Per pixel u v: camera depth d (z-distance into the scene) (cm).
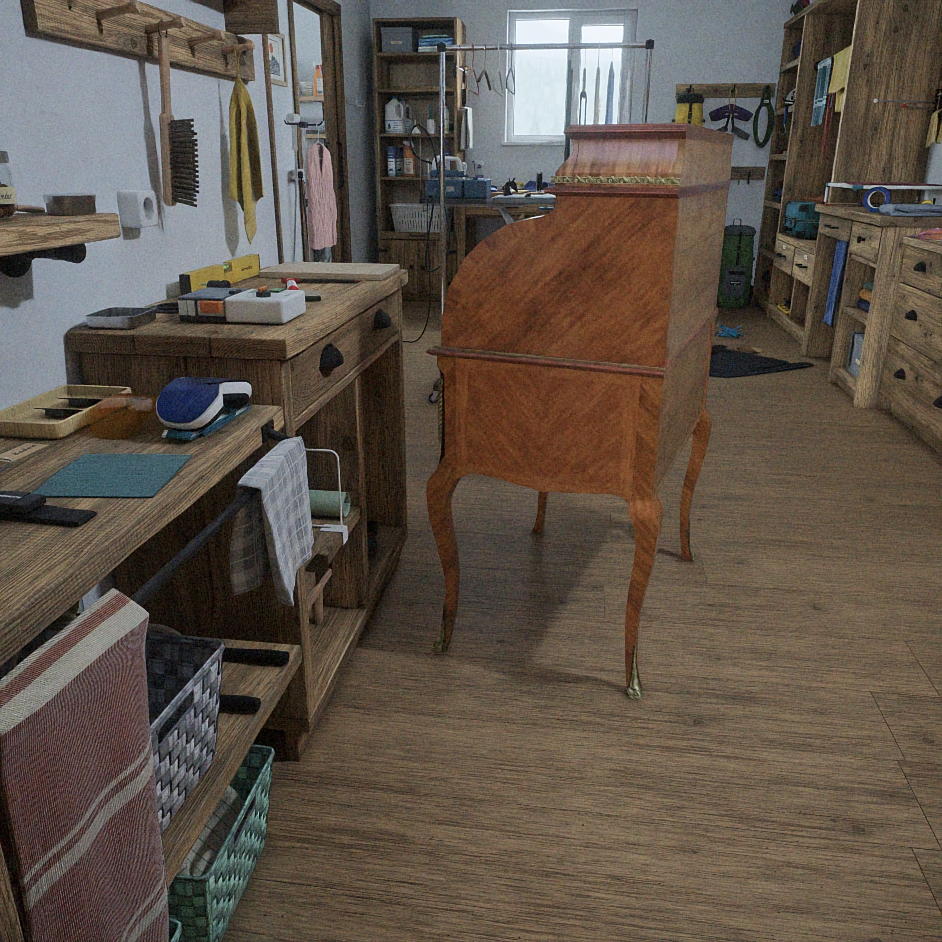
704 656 196.7
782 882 135.2
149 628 116.6
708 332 214.1
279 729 159.6
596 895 132.6
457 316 170.5
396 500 232.4
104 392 132.3
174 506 97.7
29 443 112.8
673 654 197.5
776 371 462.4
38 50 126.7
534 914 129.2
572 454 170.1
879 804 151.7
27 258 122.4
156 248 164.0
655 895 132.6
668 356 159.8
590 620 211.9
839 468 317.9
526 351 166.9
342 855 140.0
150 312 142.2
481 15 645.6
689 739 168.5
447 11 648.1
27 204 126.1
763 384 437.2
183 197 162.1
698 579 233.0
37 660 67.9
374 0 652.9
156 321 144.4
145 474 101.7
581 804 151.3
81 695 69.6
